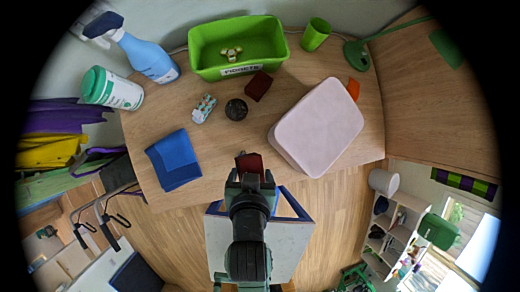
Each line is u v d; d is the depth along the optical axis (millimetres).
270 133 319
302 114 259
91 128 360
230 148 380
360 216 1482
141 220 1227
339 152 293
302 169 303
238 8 171
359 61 278
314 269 1749
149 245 1360
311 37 219
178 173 376
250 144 381
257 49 280
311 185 1253
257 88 288
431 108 163
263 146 386
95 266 673
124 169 504
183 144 346
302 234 466
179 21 159
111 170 492
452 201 456
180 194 411
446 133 139
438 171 548
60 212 953
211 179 405
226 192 172
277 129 266
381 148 418
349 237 1592
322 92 243
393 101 304
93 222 1175
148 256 1432
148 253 1411
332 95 246
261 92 292
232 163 395
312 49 271
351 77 320
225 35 233
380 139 405
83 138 297
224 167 397
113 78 151
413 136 271
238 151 385
